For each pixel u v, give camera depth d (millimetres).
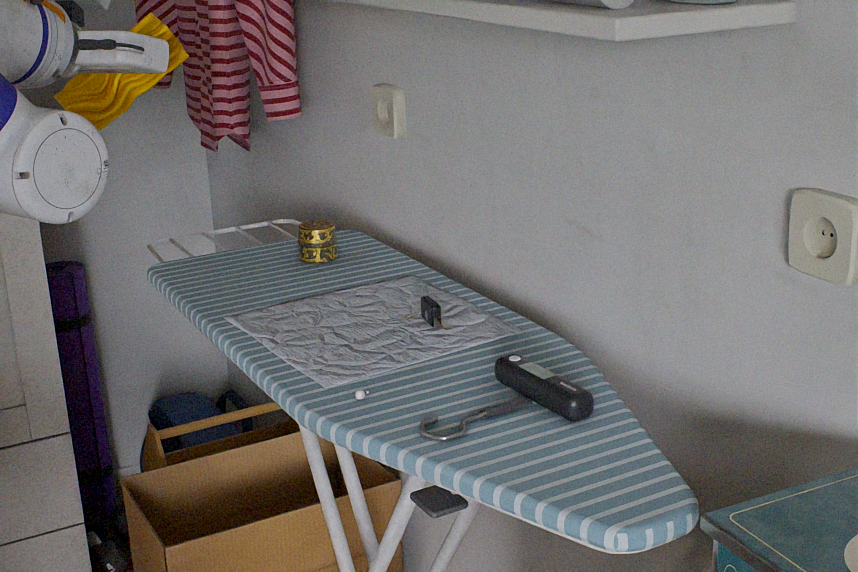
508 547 1755
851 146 1031
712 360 1255
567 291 1481
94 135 1014
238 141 2190
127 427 2821
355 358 1322
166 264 1693
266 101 1943
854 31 1003
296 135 2202
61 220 1005
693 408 1299
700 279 1247
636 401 1393
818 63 1046
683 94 1215
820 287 1096
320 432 1176
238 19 1933
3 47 1095
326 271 1635
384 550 1371
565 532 985
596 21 981
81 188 1012
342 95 1981
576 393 1140
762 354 1183
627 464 1058
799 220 1079
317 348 1355
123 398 2796
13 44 1106
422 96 1727
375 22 1818
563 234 1464
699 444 1302
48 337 2040
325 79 2032
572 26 1012
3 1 1092
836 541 885
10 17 1096
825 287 1090
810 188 1078
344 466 1647
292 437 2164
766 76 1106
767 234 1145
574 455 1079
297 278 1610
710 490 1300
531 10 1064
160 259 1761
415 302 1496
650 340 1346
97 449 2638
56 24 1157
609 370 1431
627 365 1396
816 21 1039
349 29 1907
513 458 1077
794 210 1082
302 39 2089
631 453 1078
